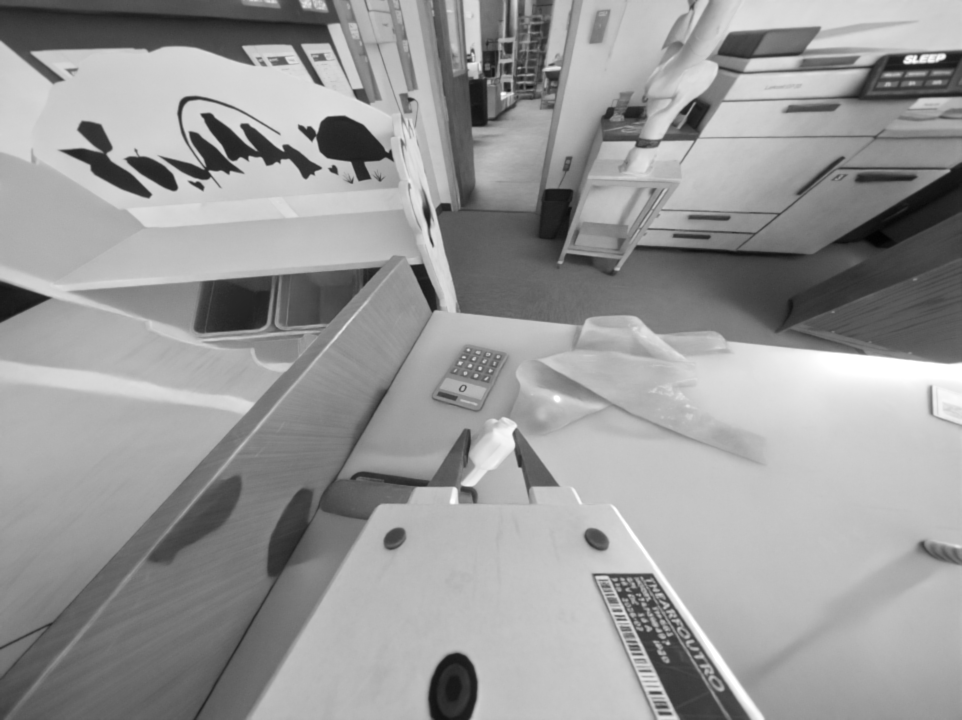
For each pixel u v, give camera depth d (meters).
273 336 0.588
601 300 1.599
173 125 0.344
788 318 1.365
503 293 1.692
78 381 0.655
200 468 0.147
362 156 0.397
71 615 0.109
